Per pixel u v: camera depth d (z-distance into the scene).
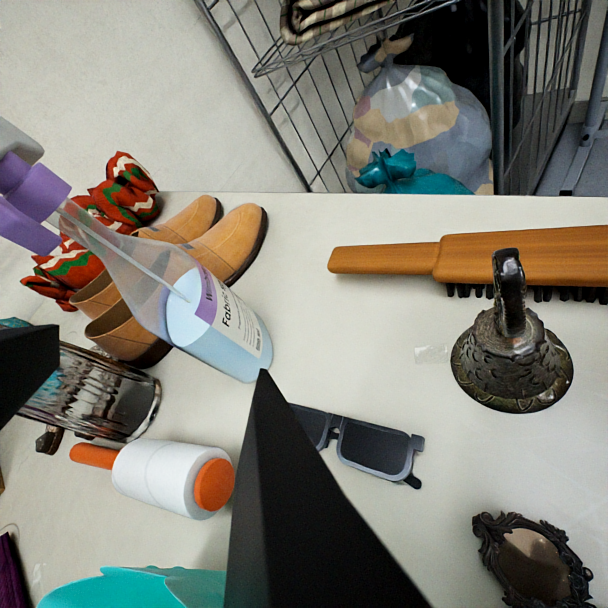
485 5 0.898
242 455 0.054
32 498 0.385
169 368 0.381
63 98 0.705
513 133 1.192
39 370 0.064
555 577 0.145
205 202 0.502
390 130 0.920
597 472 0.160
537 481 0.170
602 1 0.977
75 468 0.373
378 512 0.199
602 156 1.143
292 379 0.283
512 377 0.176
